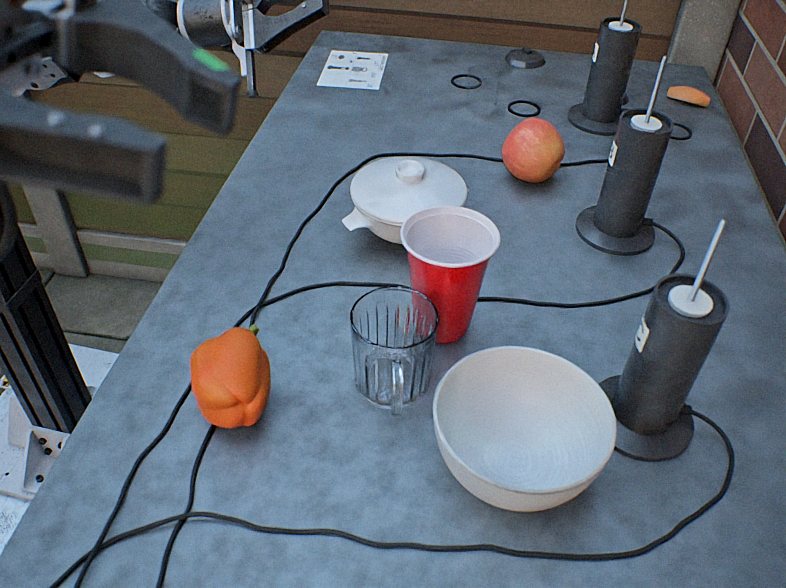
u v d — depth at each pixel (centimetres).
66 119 22.8
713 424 62.3
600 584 52.2
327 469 59.3
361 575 52.3
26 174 23.7
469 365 60.4
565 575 52.7
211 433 61.4
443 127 104.8
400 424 63.1
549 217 88.1
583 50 133.8
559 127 106.0
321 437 61.8
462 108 109.7
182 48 28.2
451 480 58.8
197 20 70.8
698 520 56.4
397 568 52.8
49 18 27.8
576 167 97.4
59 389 87.7
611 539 55.0
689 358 54.2
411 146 100.3
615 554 53.6
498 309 75.0
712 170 98.1
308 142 100.4
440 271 62.6
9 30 27.5
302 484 58.1
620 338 72.2
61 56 28.9
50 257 192.7
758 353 71.0
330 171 94.7
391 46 127.6
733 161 100.3
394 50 126.2
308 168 95.1
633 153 75.7
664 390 57.1
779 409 65.4
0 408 103.0
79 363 110.3
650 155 75.4
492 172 95.7
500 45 135.8
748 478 59.5
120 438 61.0
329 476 58.8
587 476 51.1
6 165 23.7
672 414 59.6
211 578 51.7
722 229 48.9
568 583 52.2
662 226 84.4
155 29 28.7
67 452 59.6
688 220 88.6
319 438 61.7
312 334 71.4
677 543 54.8
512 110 109.1
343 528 55.2
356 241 83.2
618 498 57.9
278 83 149.0
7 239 39.7
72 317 184.6
